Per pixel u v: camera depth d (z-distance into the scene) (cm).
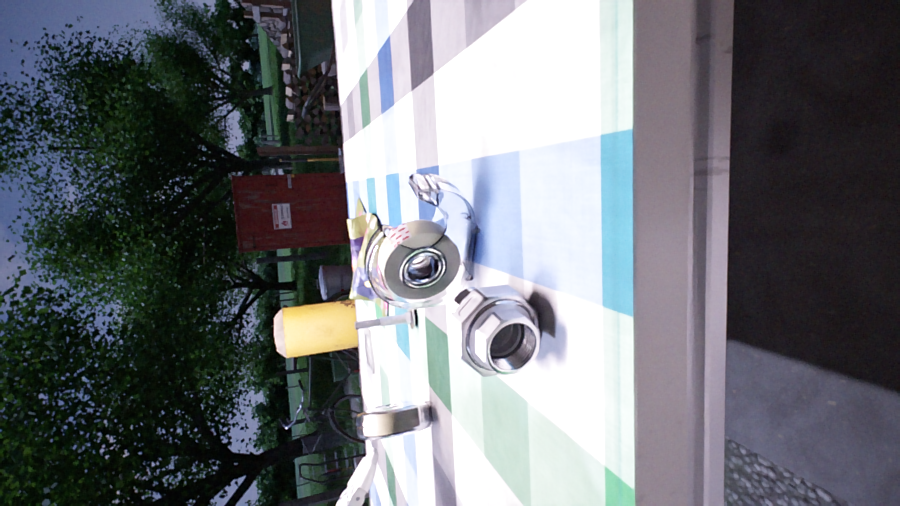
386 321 51.7
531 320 26.3
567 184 23.1
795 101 93.6
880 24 80.0
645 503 20.7
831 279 90.3
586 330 22.6
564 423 25.3
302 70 425.3
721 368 22.8
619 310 20.3
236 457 1360.1
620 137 19.3
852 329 87.8
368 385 92.8
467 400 39.4
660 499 20.9
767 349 103.5
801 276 95.4
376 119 63.7
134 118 1613.9
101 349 993.1
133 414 1002.8
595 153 20.8
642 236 19.2
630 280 19.4
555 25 22.9
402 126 51.3
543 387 27.1
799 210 94.6
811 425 96.3
